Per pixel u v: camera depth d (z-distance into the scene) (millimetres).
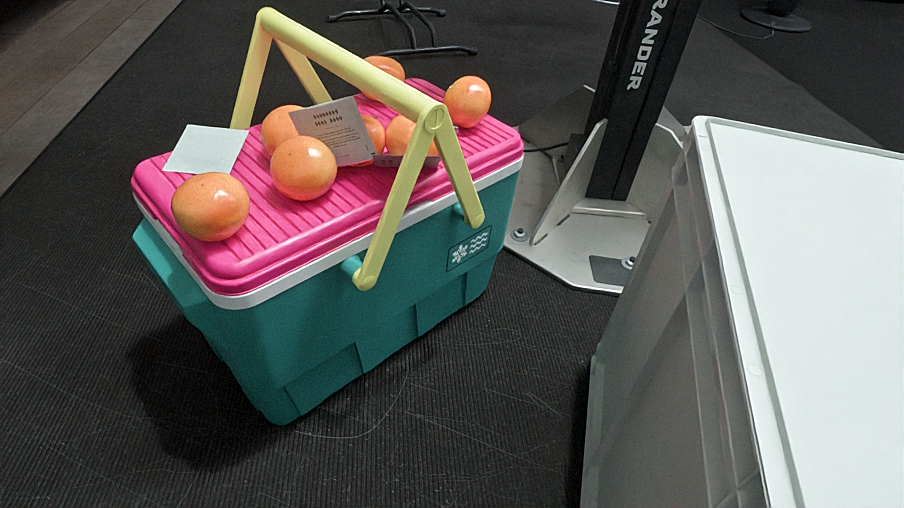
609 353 734
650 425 474
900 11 2695
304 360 602
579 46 1848
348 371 705
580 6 2219
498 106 1436
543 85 1568
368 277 541
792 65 1899
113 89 1333
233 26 1721
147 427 669
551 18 2060
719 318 355
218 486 622
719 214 401
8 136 1144
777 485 240
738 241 370
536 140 1252
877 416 273
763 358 295
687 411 392
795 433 262
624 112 958
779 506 233
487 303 881
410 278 668
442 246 680
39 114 1223
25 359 728
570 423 724
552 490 652
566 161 1125
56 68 1405
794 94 1691
